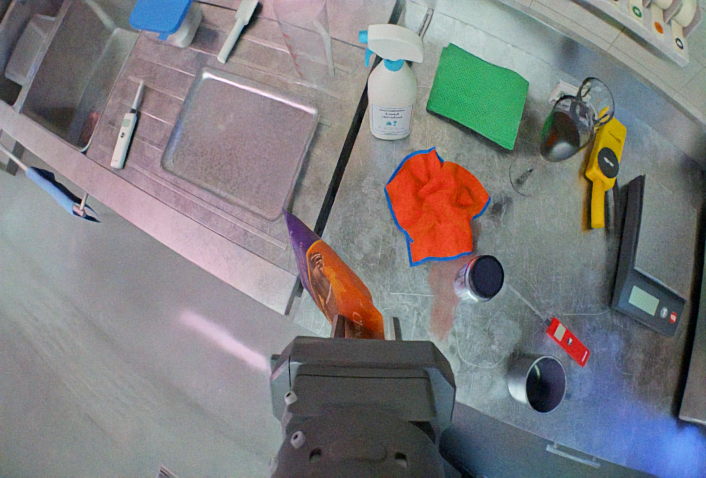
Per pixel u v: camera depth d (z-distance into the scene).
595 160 0.655
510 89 0.707
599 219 0.638
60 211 1.781
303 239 0.358
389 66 0.540
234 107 0.782
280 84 0.787
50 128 1.023
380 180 0.725
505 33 0.739
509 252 0.679
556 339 0.627
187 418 1.523
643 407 0.592
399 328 0.273
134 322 1.623
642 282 0.594
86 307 1.660
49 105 0.995
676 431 0.568
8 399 1.604
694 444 0.554
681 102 0.596
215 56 0.818
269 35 0.814
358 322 0.280
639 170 0.681
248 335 1.570
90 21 1.050
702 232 0.639
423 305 0.676
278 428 1.489
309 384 0.195
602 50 0.633
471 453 1.404
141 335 1.608
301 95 0.751
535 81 0.737
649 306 0.593
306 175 0.743
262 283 0.708
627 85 0.647
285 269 0.714
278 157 0.751
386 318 0.678
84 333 1.635
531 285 0.664
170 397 1.545
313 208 0.730
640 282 0.595
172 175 0.746
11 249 1.781
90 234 1.731
